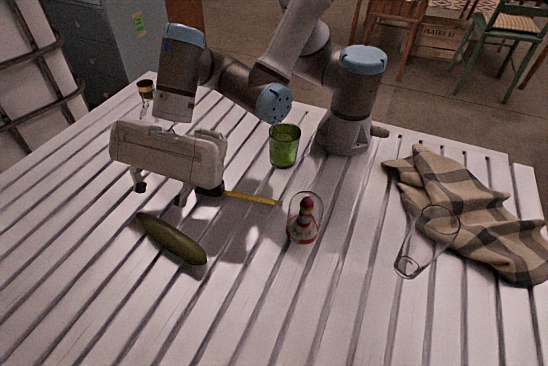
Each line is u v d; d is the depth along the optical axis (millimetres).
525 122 2165
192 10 2137
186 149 494
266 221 584
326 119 702
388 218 589
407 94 2405
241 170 675
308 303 478
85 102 1596
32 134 1350
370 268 531
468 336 447
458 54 2559
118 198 620
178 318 463
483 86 2494
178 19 2035
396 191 635
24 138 1331
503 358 432
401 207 607
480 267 520
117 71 1769
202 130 492
